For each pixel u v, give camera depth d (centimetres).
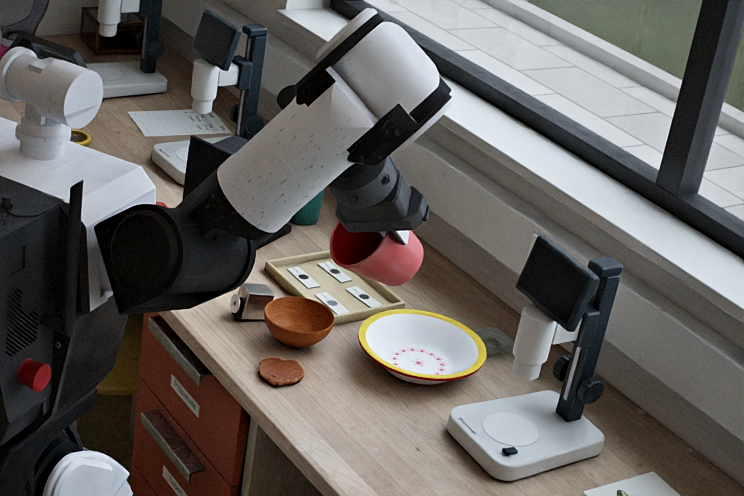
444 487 187.9
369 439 196.0
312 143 124.6
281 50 289.1
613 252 217.3
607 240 218.2
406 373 205.8
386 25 126.8
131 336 284.7
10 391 134.5
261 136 127.7
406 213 164.8
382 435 197.5
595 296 192.8
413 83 125.4
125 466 298.7
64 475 154.6
